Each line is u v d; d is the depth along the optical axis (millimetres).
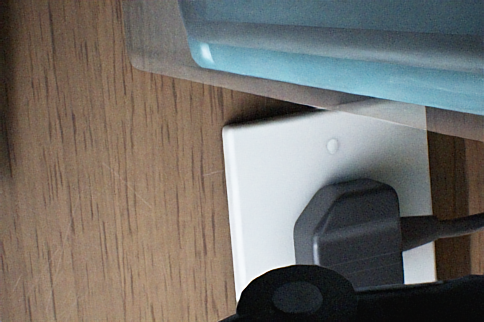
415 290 170
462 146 548
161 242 507
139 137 501
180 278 511
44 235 491
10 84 482
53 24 486
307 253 498
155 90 501
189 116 507
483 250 555
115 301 503
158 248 507
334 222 493
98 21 491
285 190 512
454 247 550
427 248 535
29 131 486
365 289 173
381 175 525
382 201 499
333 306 168
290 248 514
